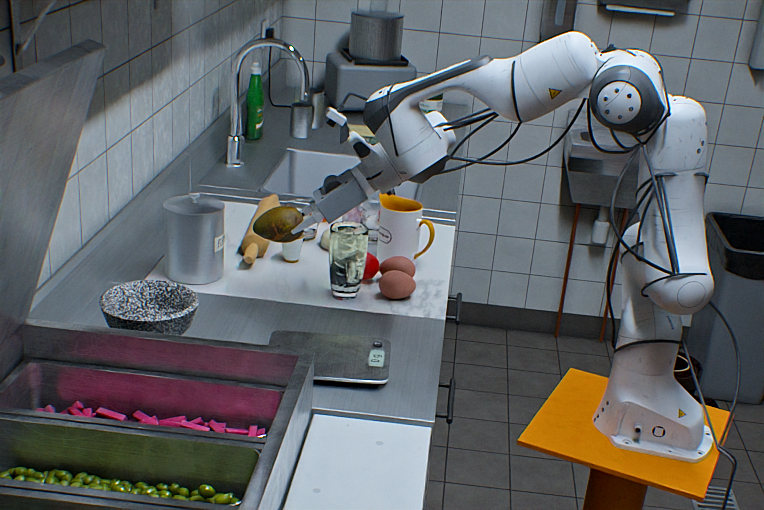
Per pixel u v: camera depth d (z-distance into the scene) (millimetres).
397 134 1793
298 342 1831
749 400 3703
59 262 1831
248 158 2891
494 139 3793
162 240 2267
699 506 3097
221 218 2046
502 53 3658
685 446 1847
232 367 1607
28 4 1584
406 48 3677
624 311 1835
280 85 3655
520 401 3581
